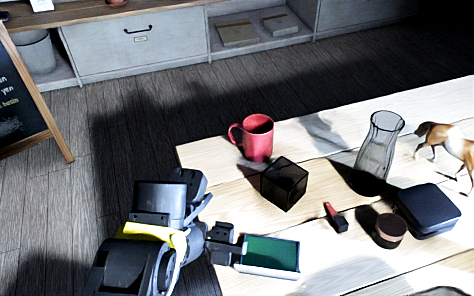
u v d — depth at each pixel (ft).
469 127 3.471
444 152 3.254
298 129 3.486
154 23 7.696
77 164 6.551
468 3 10.140
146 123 7.287
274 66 8.625
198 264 5.194
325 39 9.428
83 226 5.661
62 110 7.594
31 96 5.815
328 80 8.203
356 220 2.778
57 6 7.518
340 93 7.869
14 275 5.142
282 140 3.385
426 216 2.590
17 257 5.327
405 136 3.400
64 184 6.240
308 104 7.632
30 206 5.938
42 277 5.110
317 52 9.011
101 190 6.137
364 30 9.705
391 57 8.794
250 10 10.042
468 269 2.507
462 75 8.239
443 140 2.865
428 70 8.396
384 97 3.800
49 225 5.685
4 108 5.660
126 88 8.095
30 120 5.933
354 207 2.868
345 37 9.477
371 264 2.534
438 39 9.318
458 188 2.977
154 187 1.406
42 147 6.858
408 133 3.431
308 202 2.897
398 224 2.559
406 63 8.607
